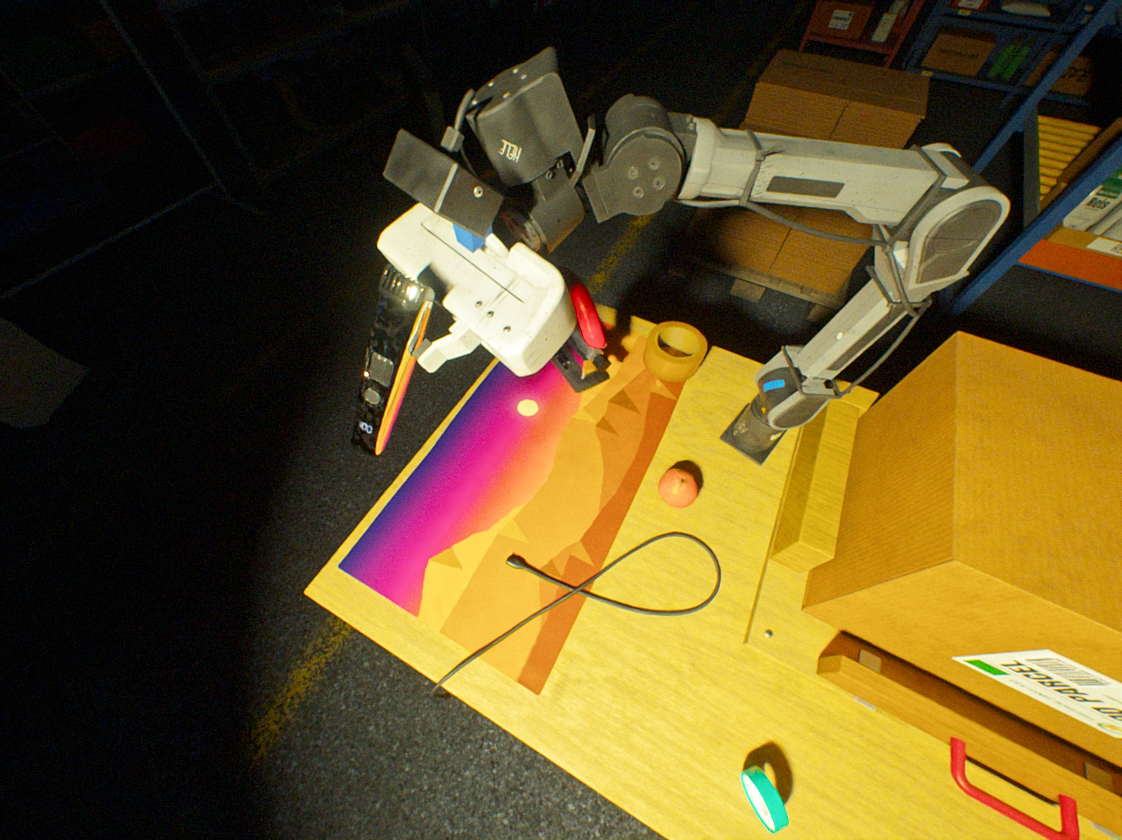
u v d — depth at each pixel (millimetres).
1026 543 351
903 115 1784
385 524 622
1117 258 1421
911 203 346
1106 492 378
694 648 542
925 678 514
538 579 584
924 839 449
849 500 555
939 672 497
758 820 454
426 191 262
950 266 377
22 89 2022
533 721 498
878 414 584
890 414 551
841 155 329
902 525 426
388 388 344
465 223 278
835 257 1759
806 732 497
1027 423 417
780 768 478
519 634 546
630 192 321
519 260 314
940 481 400
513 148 298
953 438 409
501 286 322
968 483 380
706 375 789
